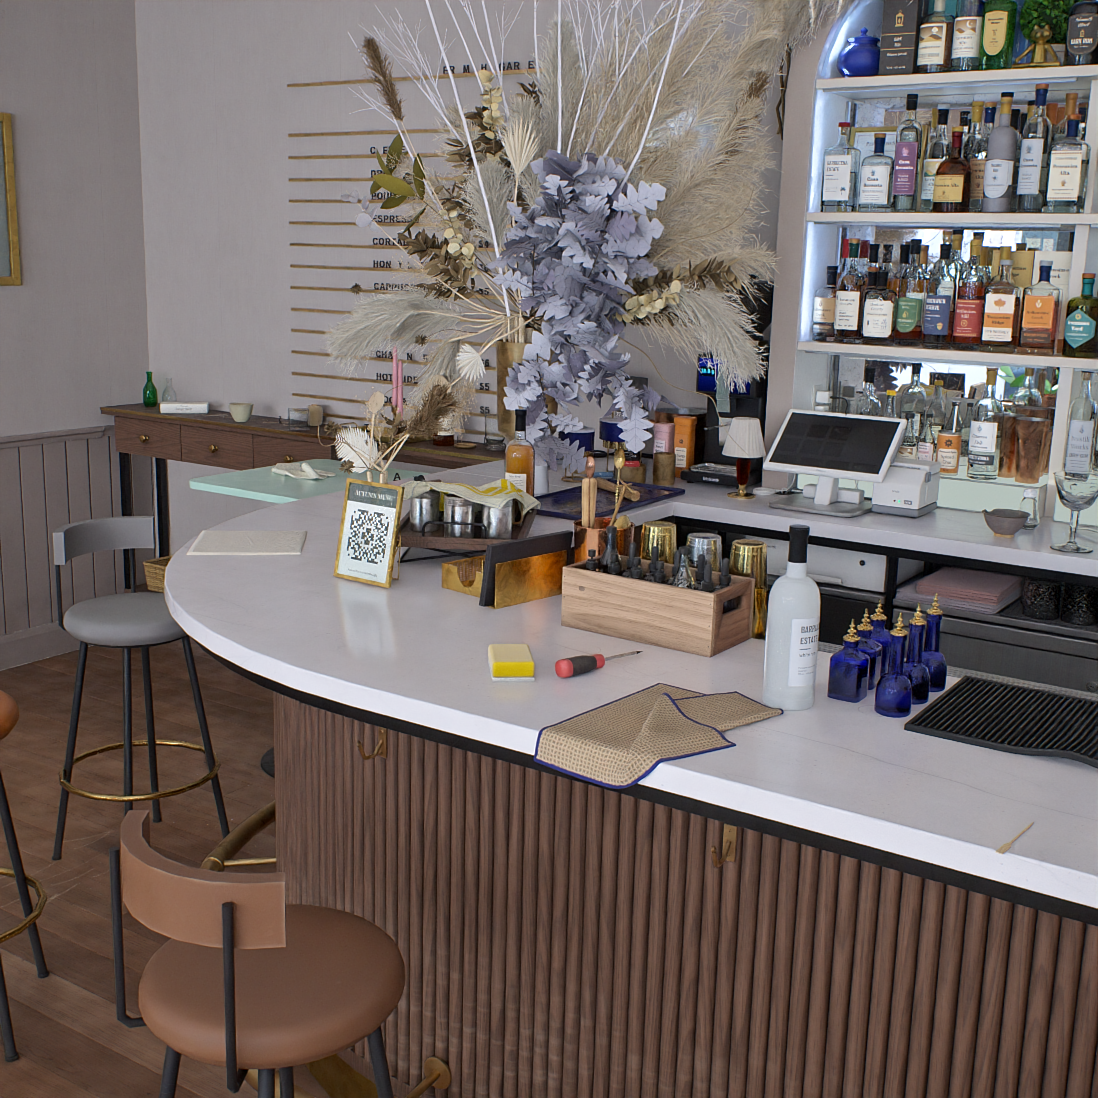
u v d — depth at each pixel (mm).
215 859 3441
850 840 1734
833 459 3777
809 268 3994
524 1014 2424
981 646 3458
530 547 2694
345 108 5171
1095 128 3538
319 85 5224
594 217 3493
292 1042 1776
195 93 5598
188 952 1953
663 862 2204
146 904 1759
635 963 2265
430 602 2694
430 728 2145
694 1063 2239
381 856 2575
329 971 1907
